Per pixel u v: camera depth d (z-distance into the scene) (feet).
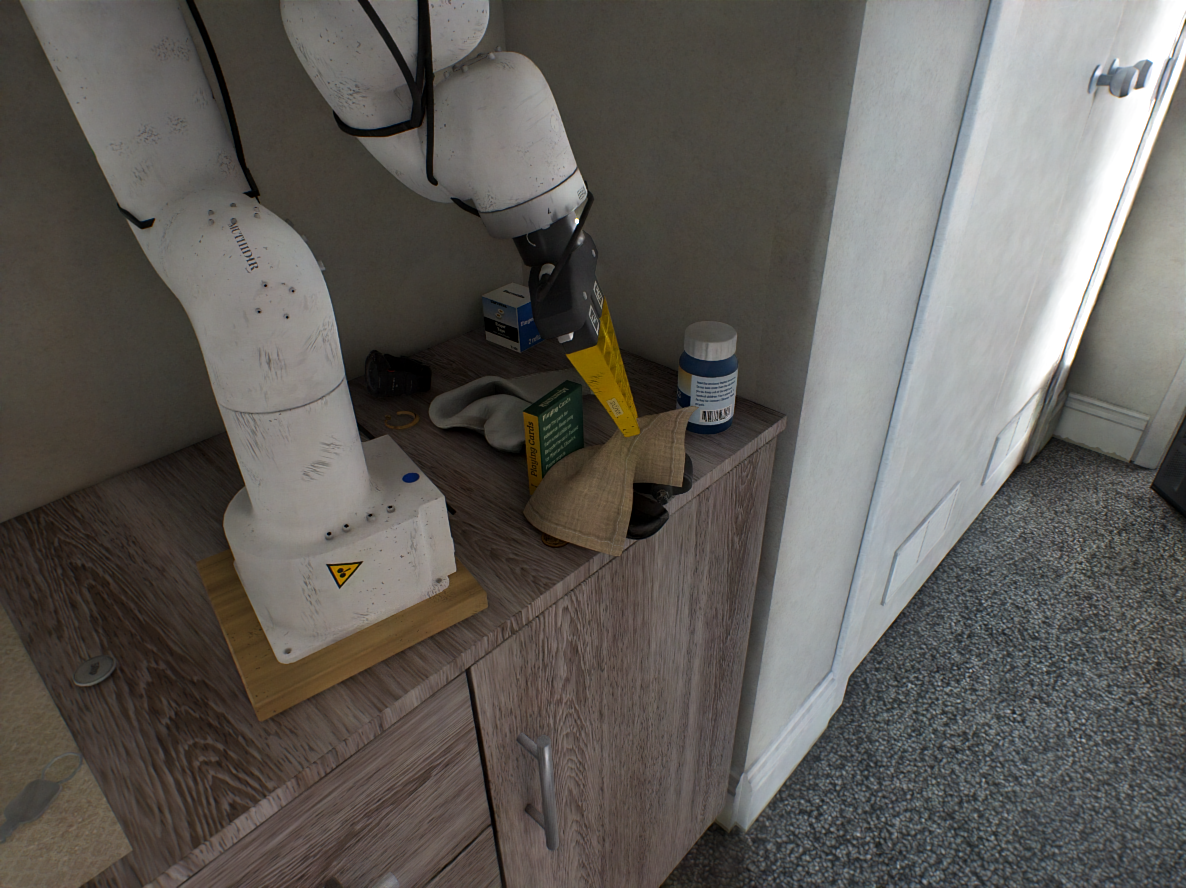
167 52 1.476
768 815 4.180
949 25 2.376
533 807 2.300
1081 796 4.249
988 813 4.173
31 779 1.505
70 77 1.422
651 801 3.107
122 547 2.097
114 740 1.582
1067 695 4.819
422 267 3.013
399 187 2.804
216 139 1.600
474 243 3.162
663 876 3.621
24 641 1.814
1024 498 6.527
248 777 1.507
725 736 3.520
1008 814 4.167
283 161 2.457
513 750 2.119
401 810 1.829
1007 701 4.786
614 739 2.601
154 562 2.044
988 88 2.683
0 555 2.076
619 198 2.833
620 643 2.362
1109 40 3.834
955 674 4.968
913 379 3.321
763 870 3.932
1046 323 5.383
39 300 2.106
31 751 1.557
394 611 1.789
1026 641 5.194
